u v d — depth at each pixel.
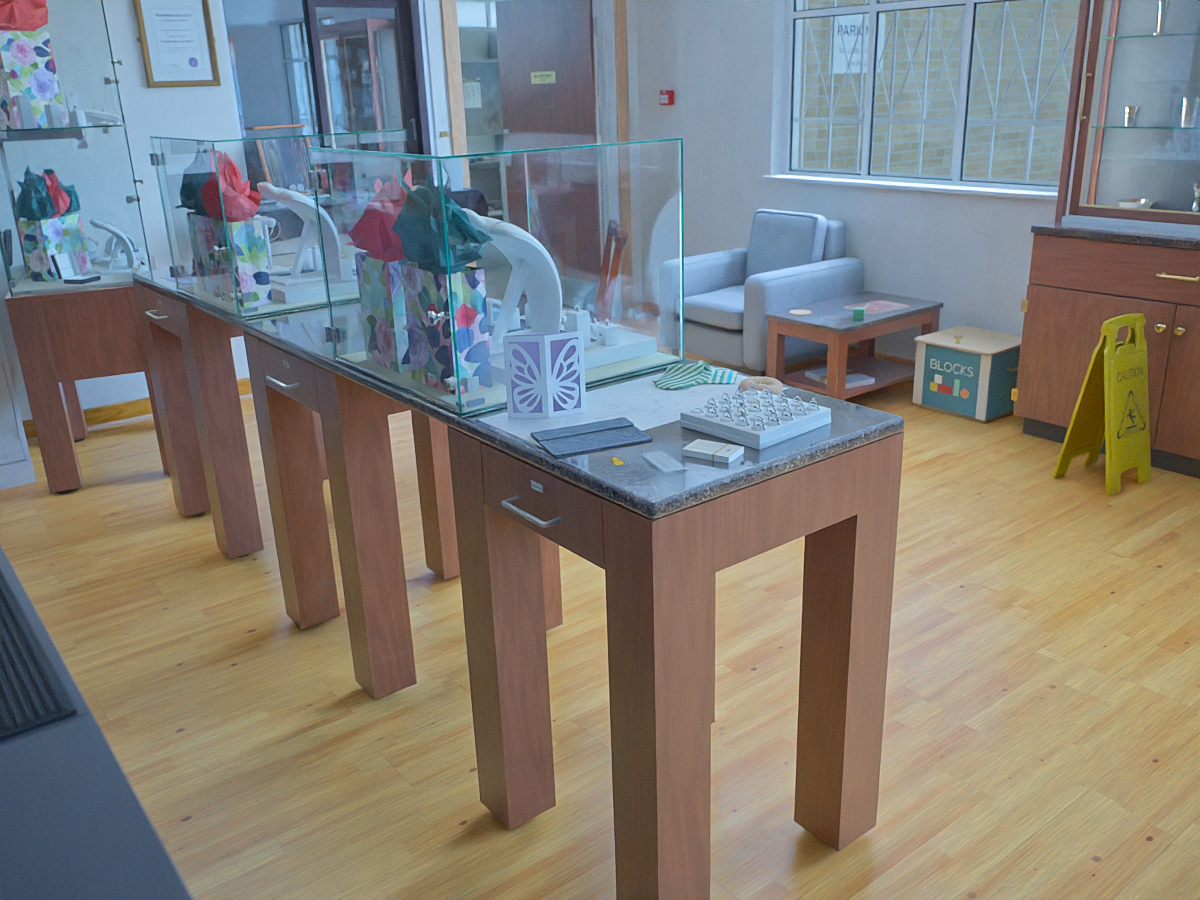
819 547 1.914
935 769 2.338
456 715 2.598
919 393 4.801
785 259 5.352
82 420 4.725
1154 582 3.146
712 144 6.047
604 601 3.142
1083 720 2.495
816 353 5.232
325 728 2.563
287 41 5.105
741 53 5.707
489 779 2.186
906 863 2.064
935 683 2.666
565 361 1.876
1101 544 3.406
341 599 3.209
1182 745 2.392
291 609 3.036
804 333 4.665
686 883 1.781
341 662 2.856
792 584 3.208
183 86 4.807
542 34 6.697
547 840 2.159
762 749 2.428
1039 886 1.995
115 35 4.602
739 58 5.727
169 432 3.717
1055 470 3.942
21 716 0.740
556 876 2.060
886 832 2.150
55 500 4.078
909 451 4.295
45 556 3.581
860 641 1.929
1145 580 3.160
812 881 2.026
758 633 2.933
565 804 2.265
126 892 0.578
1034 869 2.037
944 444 4.362
